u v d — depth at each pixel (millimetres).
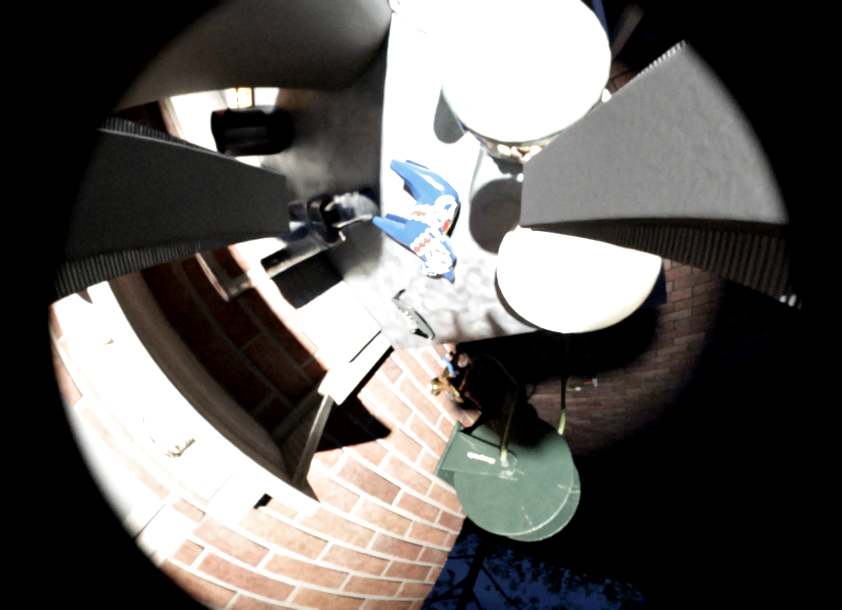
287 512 252
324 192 291
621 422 1248
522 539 355
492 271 236
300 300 336
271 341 345
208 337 262
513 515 328
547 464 389
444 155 182
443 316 326
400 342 446
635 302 131
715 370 629
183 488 154
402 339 434
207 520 156
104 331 91
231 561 143
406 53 128
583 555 1317
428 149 185
